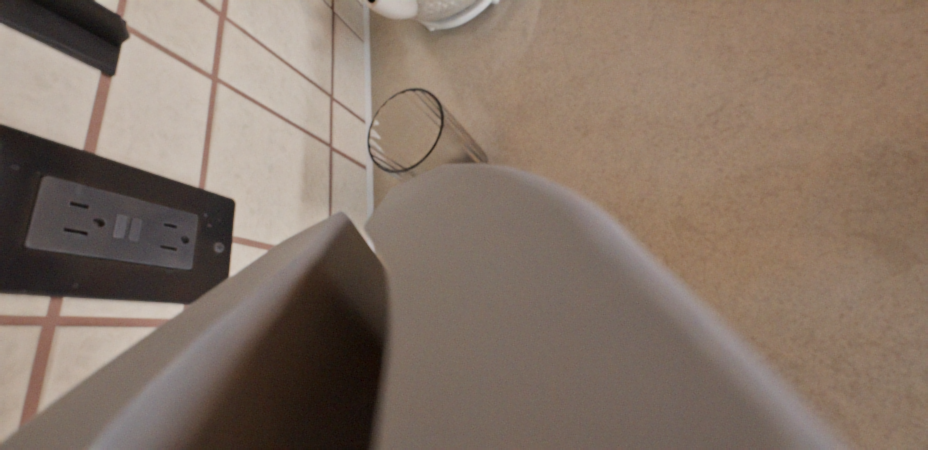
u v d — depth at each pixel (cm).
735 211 26.4
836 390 22.2
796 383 23.0
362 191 39.7
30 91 17.8
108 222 18.9
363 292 6.8
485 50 38.8
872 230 23.3
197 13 26.6
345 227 7.6
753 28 28.8
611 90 32.2
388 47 44.8
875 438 21.1
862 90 25.1
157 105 22.9
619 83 32.1
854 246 23.4
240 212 26.4
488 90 37.4
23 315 16.2
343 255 6.8
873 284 22.7
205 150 25.2
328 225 6.8
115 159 20.3
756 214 25.9
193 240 22.4
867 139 24.4
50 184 17.2
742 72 28.4
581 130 32.5
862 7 26.2
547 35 36.1
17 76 17.5
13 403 15.4
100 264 18.4
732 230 26.3
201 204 23.5
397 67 43.4
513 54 37.2
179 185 22.5
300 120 33.5
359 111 42.1
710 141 28.1
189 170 23.8
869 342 22.1
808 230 24.5
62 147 18.0
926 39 24.4
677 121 29.4
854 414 21.7
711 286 26.0
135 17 22.8
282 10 34.3
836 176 24.6
